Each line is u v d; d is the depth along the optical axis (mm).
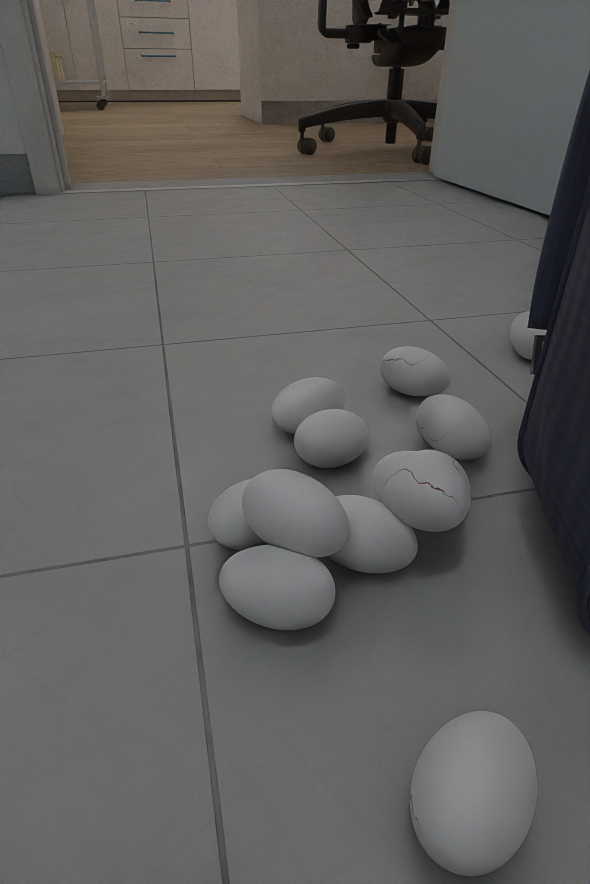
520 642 280
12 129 1171
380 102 1819
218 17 4157
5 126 1166
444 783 189
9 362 540
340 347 574
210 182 1380
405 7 1501
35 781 224
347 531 277
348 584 311
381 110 1833
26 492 376
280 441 429
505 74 1116
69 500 369
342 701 254
